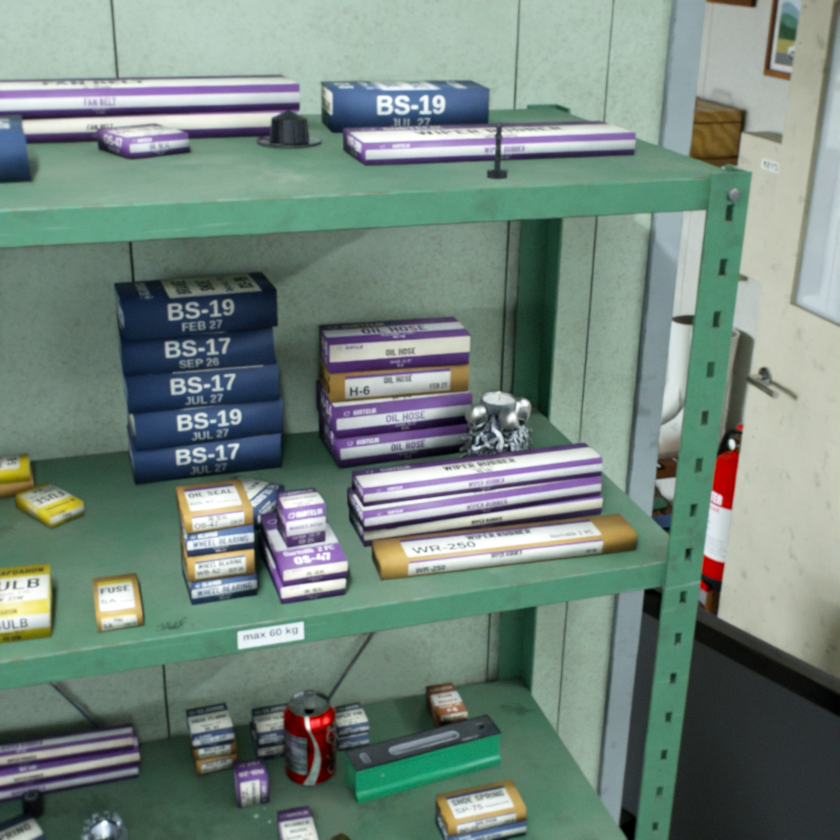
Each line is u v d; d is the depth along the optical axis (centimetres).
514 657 171.5
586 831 143.7
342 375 135.7
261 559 117.6
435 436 140.3
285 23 130.1
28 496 125.6
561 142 110.2
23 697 151.4
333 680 165.2
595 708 182.5
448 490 121.9
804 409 273.6
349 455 137.3
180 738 158.3
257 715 156.5
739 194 104.2
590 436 163.2
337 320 145.1
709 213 104.6
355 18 132.2
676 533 117.1
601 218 151.1
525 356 153.3
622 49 143.4
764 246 300.3
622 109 146.3
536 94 142.1
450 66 137.6
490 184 98.9
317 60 132.7
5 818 143.6
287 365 145.3
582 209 101.2
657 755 127.9
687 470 114.6
